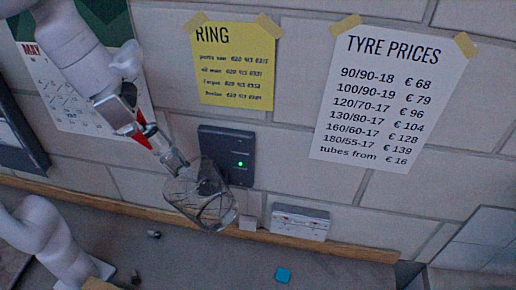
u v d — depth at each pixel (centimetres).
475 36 41.8
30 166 82.5
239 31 48.7
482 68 44.4
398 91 50.0
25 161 81.2
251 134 61.7
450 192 63.6
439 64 45.3
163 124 67.4
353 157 62.0
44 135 79.6
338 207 74.7
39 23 37.0
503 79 44.6
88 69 39.6
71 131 74.7
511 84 44.8
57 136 78.6
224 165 68.7
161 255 86.8
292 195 75.7
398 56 46.0
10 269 76.6
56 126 74.7
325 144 61.2
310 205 76.4
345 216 76.6
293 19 46.0
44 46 36.5
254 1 45.4
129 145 74.8
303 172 68.6
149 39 53.4
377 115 54.1
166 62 56.0
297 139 62.3
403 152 58.5
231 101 58.6
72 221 94.1
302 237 79.7
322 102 54.6
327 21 45.2
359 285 80.8
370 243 82.7
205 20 48.5
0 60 63.9
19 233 53.1
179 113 64.3
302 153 64.7
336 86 51.8
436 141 55.5
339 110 55.0
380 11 42.6
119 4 49.0
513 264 76.1
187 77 57.4
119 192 91.9
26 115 75.5
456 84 46.8
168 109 64.4
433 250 79.4
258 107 58.2
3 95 67.9
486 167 57.1
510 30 39.5
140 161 78.3
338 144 60.5
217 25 48.7
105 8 49.9
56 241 64.5
